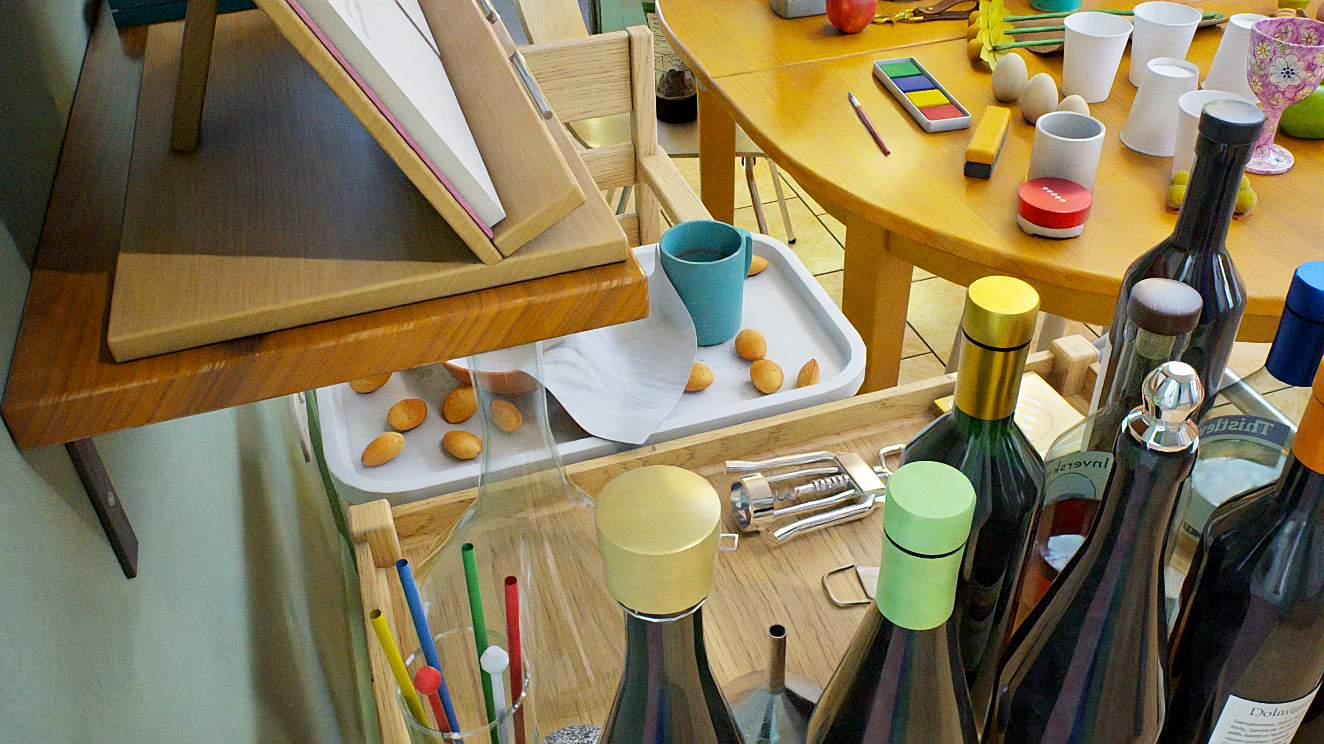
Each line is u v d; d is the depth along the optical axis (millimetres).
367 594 749
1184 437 438
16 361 424
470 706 712
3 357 422
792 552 806
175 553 632
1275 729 560
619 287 455
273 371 428
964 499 422
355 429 903
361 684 1525
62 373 417
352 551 1783
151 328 417
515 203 449
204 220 480
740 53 1548
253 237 467
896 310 1395
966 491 426
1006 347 518
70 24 654
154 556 584
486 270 446
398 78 408
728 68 1509
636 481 402
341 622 1481
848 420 894
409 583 531
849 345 942
